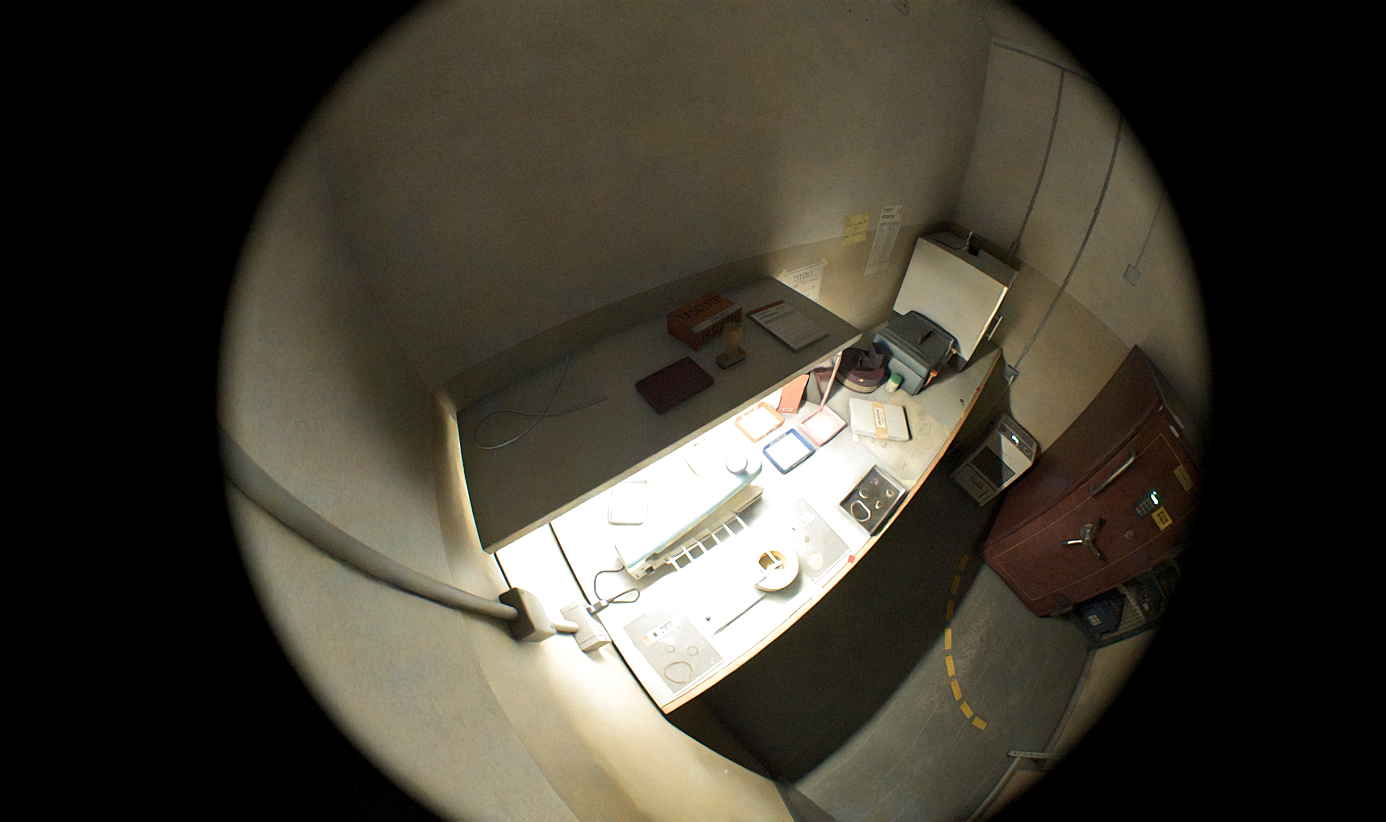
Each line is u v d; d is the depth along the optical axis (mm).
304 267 120
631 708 429
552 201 394
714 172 523
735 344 544
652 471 964
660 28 269
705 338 590
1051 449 1292
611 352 595
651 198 492
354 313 224
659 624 670
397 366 324
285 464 80
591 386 535
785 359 588
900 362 1169
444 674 137
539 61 229
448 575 242
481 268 386
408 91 144
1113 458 636
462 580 264
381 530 170
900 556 1574
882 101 584
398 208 242
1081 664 723
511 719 164
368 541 146
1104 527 686
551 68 246
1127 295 649
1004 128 818
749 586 688
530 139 308
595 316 583
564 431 471
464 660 174
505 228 374
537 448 448
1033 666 898
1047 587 1010
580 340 594
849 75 481
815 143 593
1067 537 889
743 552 804
